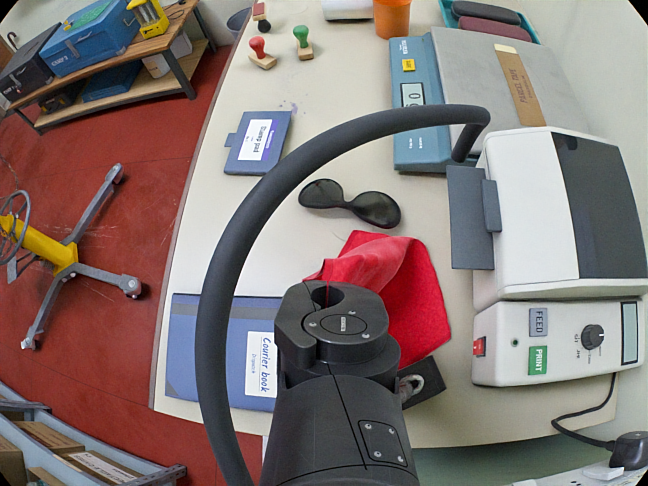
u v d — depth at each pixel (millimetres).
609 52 365
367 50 608
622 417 332
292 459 110
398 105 514
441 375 410
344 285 265
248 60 637
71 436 1087
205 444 1152
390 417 136
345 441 114
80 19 1206
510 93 457
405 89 519
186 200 539
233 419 420
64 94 1676
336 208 502
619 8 281
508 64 478
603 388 358
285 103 580
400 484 97
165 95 1791
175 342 447
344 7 594
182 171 1571
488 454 437
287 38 649
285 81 600
